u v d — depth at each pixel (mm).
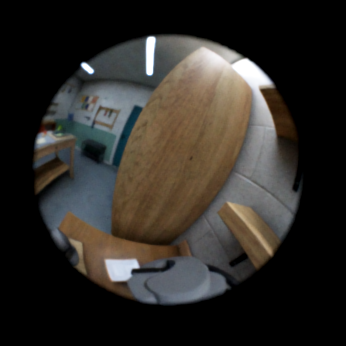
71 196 749
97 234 200
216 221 253
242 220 66
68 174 987
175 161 230
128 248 227
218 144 233
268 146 134
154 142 204
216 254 162
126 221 284
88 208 871
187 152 226
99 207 1045
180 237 377
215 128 213
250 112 204
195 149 227
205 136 218
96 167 1906
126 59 490
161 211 286
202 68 125
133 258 192
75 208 670
